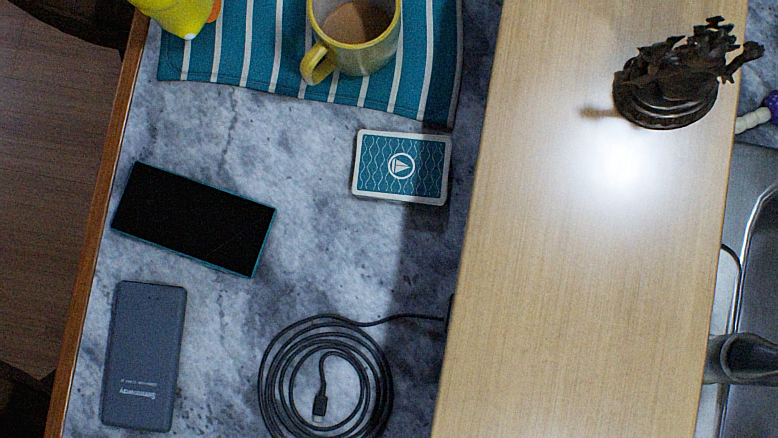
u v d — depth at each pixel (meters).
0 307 1.999
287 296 0.958
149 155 0.980
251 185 0.975
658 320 0.773
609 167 0.791
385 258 0.963
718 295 1.069
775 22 1.125
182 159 0.979
